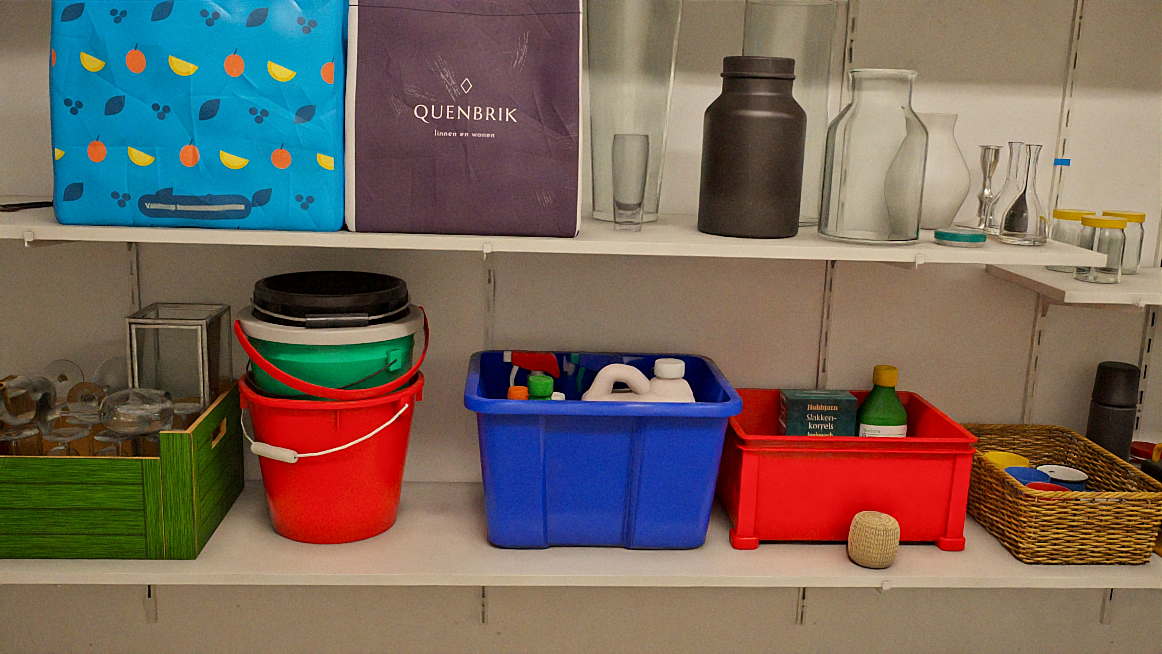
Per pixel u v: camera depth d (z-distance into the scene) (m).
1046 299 1.938
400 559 1.618
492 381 1.874
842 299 1.937
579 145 1.476
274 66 1.402
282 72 1.406
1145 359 1.987
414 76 1.454
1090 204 1.929
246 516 1.758
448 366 1.916
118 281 1.846
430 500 1.855
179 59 1.386
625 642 2.055
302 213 1.460
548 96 1.471
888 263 1.624
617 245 1.484
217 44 1.389
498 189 1.476
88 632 1.980
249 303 1.869
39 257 1.829
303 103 1.423
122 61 1.388
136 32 1.383
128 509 1.567
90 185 1.424
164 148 1.414
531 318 1.907
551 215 1.490
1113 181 1.922
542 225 1.491
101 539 1.574
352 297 1.575
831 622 2.075
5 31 1.747
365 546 1.660
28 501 1.554
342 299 1.569
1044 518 1.650
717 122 1.560
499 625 2.031
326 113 1.434
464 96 1.460
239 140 1.416
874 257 1.512
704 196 1.602
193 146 1.415
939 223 1.764
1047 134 1.896
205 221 1.451
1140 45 1.873
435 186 1.471
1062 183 1.905
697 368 1.888
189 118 1.405
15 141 1.785
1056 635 2.113
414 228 1.483
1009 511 1.714
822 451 1.666
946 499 1.713
